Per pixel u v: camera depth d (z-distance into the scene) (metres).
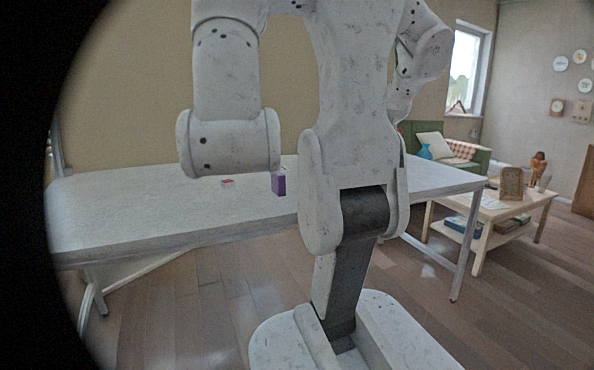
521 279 1.686
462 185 1.131
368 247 0.634
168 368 0.965
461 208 1.747
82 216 0.629
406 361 0.707
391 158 0.577
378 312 0.879
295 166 1.228
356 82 0.500
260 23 0.433
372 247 0.642
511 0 3.318
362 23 0.481
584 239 2.254
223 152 0.321
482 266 1.820
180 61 1.057
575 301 1.473
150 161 1.114
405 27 0.560
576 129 2.959
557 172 3.221
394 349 0.743
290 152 1.450
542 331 1.263
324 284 0.676
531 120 3.416
